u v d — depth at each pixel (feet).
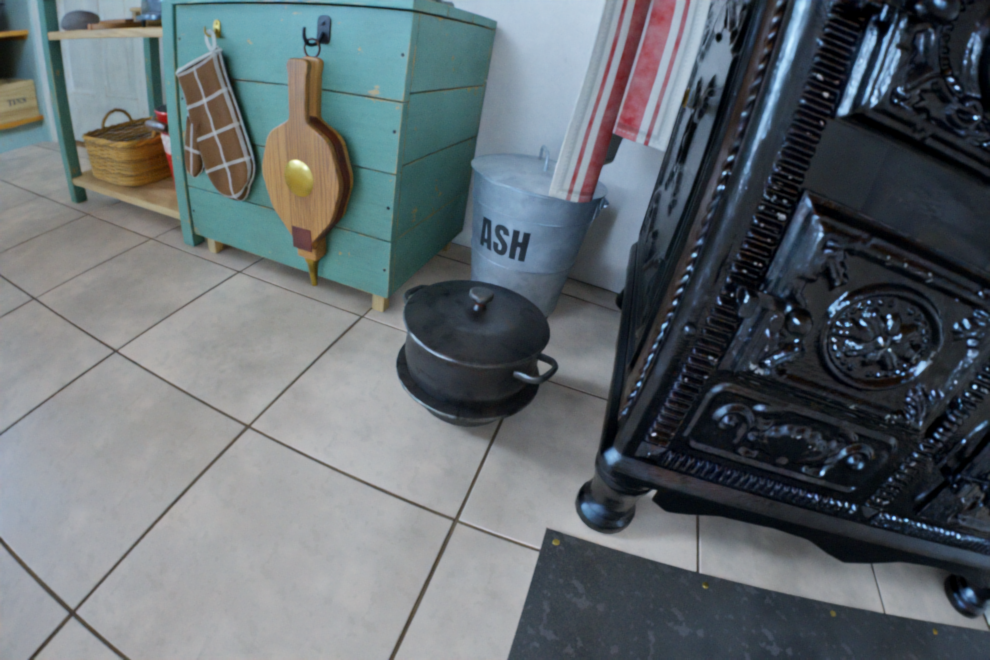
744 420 1.252
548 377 1.740
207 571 1.242
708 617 1.421
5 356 1.671
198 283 2.546
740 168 0.944
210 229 2.685
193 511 1.401
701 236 1.132
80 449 1.440
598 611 1.409
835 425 1.161
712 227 1.047
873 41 0.686
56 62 2.483
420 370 1.782
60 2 3.553
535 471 1.910
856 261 0.896
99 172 3.015
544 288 2.739
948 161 0.732
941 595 1.516
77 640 0.916
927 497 1.183
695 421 1.303
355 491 1.655
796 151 0.870
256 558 1.333
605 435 1.573
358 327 2.505
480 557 1.530
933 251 0.840
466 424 1.921
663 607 1.444
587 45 2.612
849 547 1.380
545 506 1.766
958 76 0.632
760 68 0.877
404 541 1.525
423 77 2.015
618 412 1.632
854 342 0.976
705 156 1.343
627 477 1.464
